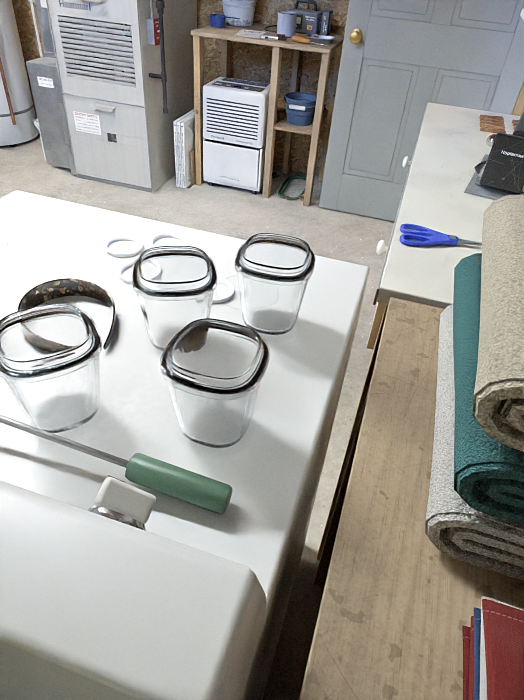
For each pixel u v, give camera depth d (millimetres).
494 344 383
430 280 842
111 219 899
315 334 686
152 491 484
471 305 546
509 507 408
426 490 523
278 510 477
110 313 691
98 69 2777
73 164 3188
